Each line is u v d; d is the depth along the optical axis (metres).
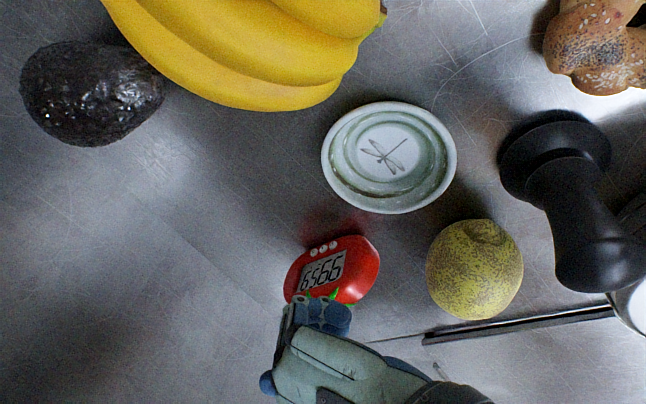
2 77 0.295
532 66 0.224
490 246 0.265
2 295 0.252
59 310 0.278
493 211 0.303
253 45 0.156
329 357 0.186
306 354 0.191
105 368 0.292
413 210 0.287
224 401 0.374
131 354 0.312
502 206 0.299
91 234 0.316
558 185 0.223
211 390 0.366
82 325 0.288
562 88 0.230
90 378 0.281
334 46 0.174
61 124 0.223
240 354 0.412
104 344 0.297
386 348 0.483
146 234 0.361
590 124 0.242
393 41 0.228
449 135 0.239
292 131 0.284
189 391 0.346
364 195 0.294
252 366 0.421
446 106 0.250
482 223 0.273
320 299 0.239
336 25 0.156
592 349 0.390
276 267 0.404
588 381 0.436
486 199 0.297
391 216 0.326
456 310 0.287
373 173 0.287
